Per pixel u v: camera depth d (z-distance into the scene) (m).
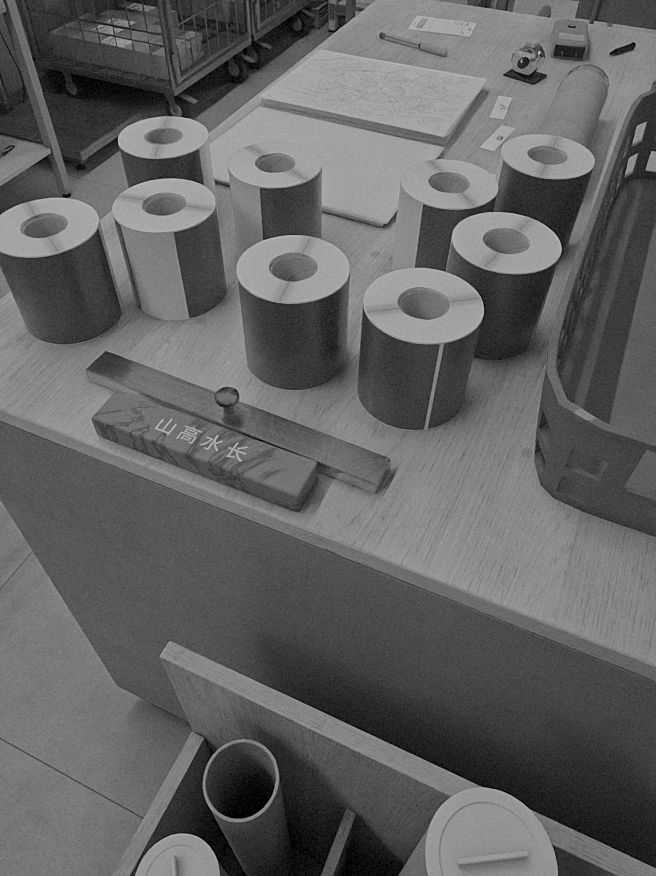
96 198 2.561
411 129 0.949
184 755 0.768
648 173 0.886
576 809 0.703
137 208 0.638
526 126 0.997
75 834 1.165
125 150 0.713
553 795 0.703
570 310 0.630
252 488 0.536
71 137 2.667
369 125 0.980
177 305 0.676
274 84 1.088
